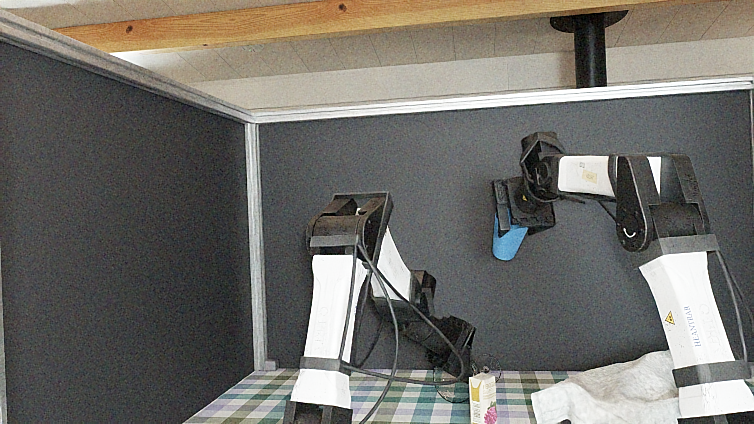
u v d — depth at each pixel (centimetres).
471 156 150.5
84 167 93.8
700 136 140.6
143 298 108.5
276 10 241.0
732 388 65.5
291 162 159.3
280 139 159.9
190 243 126.7
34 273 82.4
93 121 96.4
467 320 151.0
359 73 307.0
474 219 150.5
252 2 239.5
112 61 97.4
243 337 152.3
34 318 82.1
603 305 144.9
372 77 305.8
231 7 243.2
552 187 96.2
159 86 111.2
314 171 158.2
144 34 251.3
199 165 132.2
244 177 157.2
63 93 89.7
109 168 100.1
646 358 118.9
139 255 107.8
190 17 247.6
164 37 249.7
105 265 98.0
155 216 113.6
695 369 66.6
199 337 129.0
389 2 232.9
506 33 269.2
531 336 148.1
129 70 103.0
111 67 96.8
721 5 246.0
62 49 85.5
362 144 155.7
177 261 121.1
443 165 151.8
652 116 142.6
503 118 149.0
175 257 120.3
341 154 156.8
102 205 97.8
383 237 85.7
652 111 142.6
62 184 88.7
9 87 79.4
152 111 114.0
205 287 132.7
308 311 158.7
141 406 106.5
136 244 107.0
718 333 67.9
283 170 159.8
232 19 244.4
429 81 300.7
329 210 86.7
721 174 139.8
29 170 82.3
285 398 134.1
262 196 160.9
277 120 156.8
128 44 252.6
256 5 241.9
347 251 79.3
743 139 138.9
